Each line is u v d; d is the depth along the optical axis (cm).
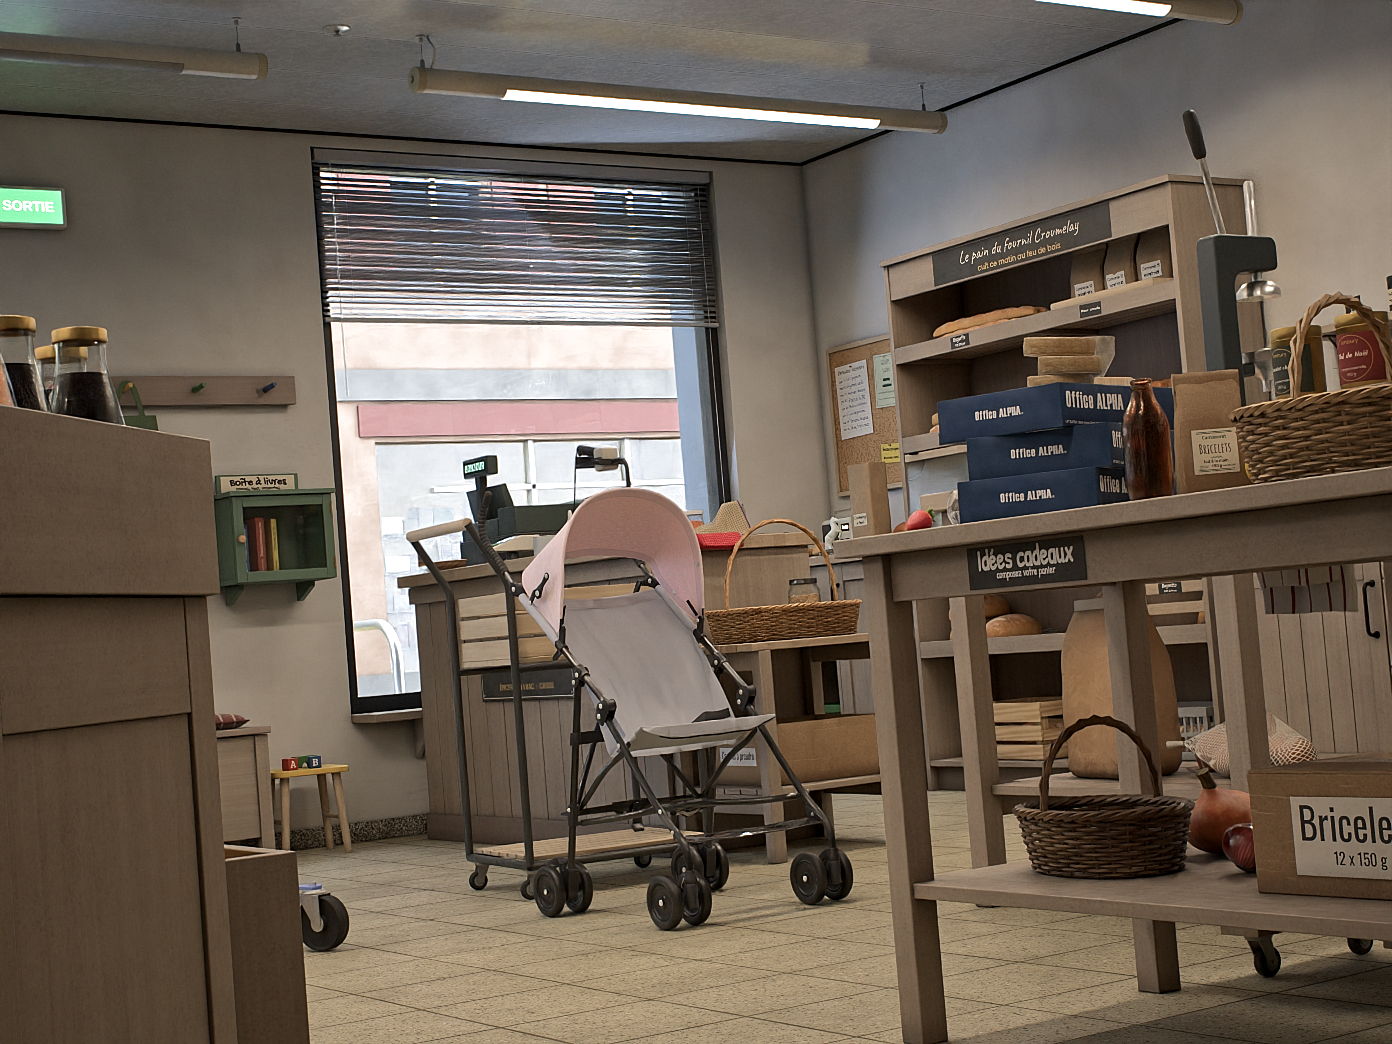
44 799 174.8
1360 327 302.4
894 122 766.3
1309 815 274.5
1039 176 780.3
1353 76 662.3
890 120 764.9
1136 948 350.8
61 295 723.5
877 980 382.0
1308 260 679.6
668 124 810.1
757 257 883.3
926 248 773.9
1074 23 715.1
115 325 732.8
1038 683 787.2
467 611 579.0
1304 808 275.1
